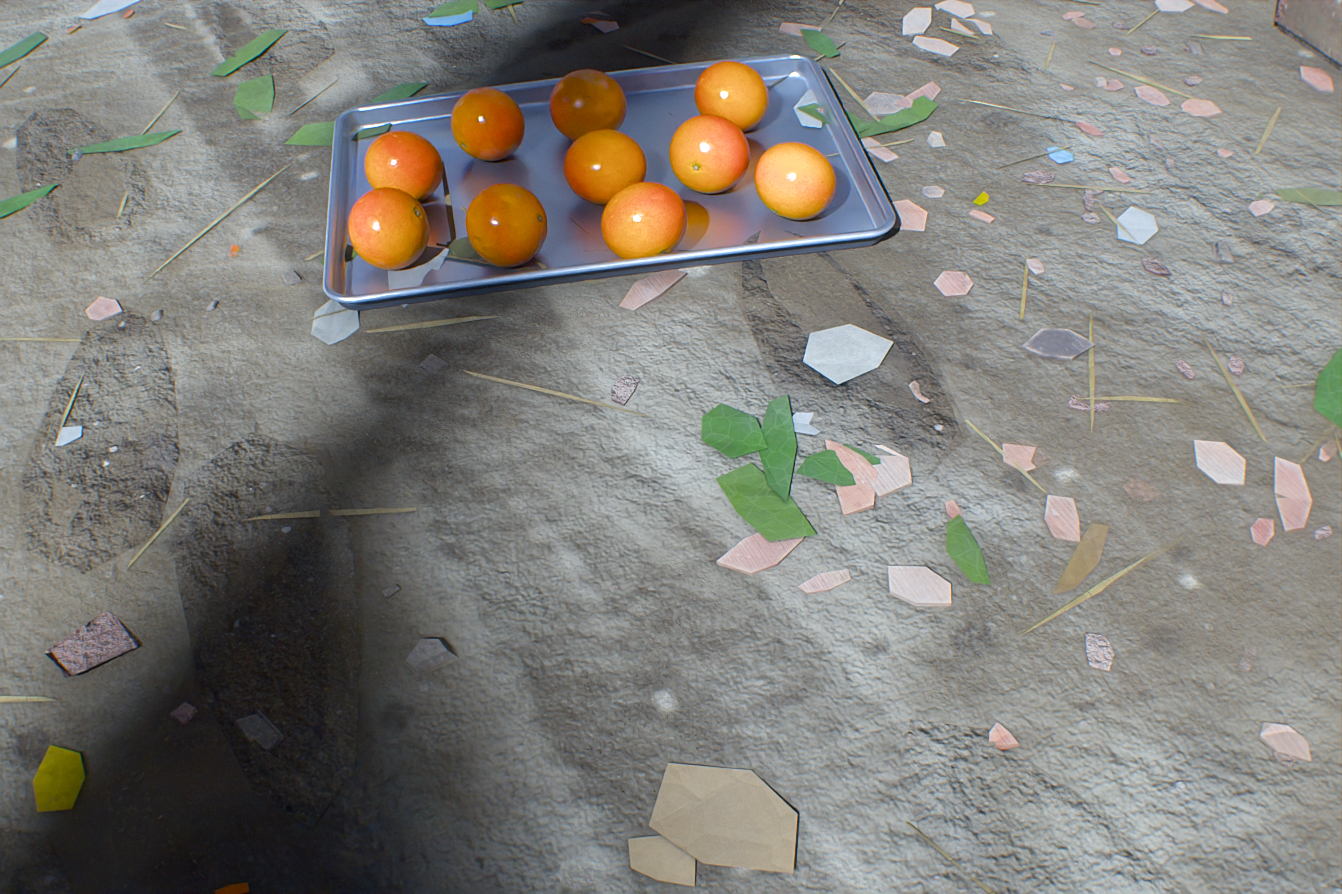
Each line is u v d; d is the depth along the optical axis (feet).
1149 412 2.986
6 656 2.670
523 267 3.484
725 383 3.134
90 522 2.932
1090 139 3.803
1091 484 2.841
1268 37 4.237
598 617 2.671
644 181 3.741
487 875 2.286
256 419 3.142
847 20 4.371
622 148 3.549
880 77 4.096
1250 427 2.933
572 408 3.103
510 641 2.640
